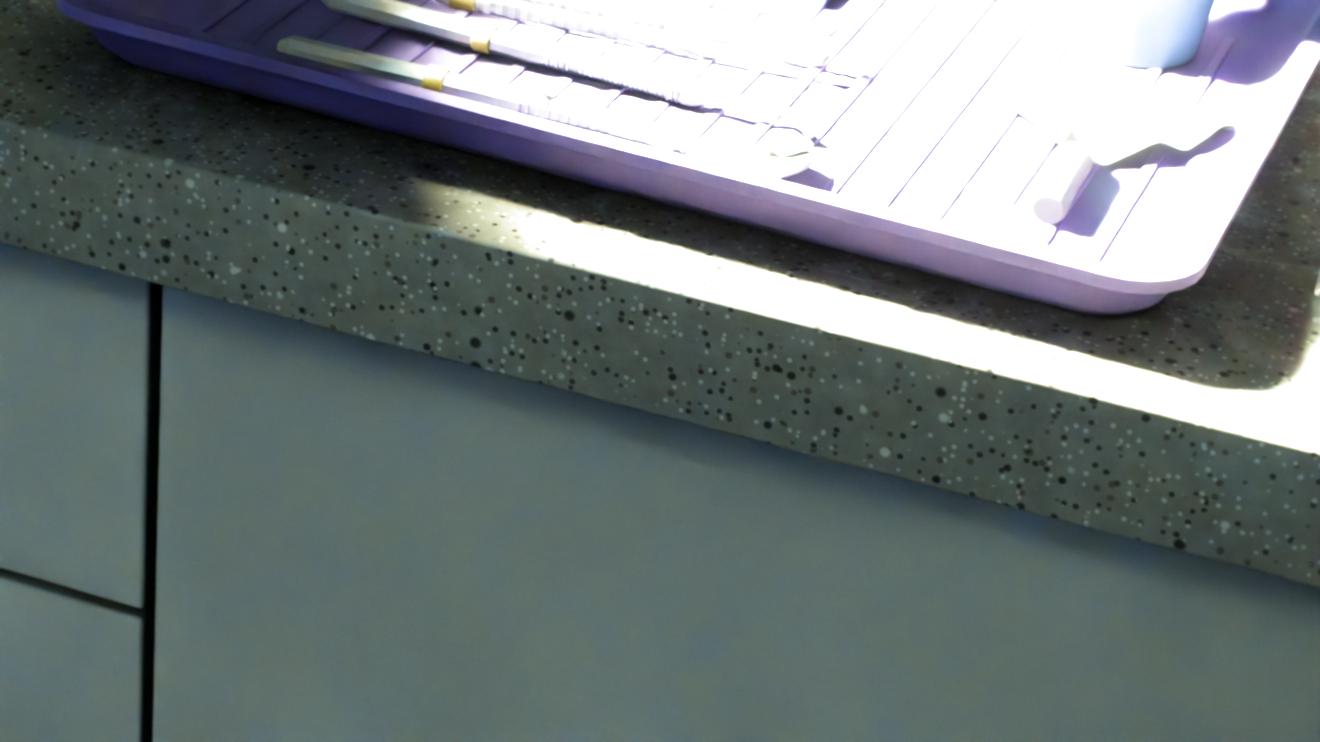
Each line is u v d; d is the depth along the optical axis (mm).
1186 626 908
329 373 968
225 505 1003
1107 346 864
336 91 922
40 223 928
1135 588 908
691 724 981
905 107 975
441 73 943
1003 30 1036
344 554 996
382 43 981
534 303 884
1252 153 927
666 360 878
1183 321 880
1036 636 926
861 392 863
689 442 936
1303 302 897
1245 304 893
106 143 911
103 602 1042
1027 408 848
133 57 947
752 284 875
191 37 926
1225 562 849
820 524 934
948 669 941
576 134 894
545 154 907
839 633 948
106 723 1061
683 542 952
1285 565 843
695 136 943
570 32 1002
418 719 1016
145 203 913
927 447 863
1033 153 958
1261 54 1040
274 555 1006
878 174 935
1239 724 917
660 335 875
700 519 947
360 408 970
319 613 1010
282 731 1037
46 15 982
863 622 944
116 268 926
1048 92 978
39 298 992
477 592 986
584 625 978
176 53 937
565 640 983
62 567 1037
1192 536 849
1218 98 1006
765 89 979
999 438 855
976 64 1011
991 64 1009
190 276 919
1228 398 845
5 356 1006
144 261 922
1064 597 917
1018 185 935
